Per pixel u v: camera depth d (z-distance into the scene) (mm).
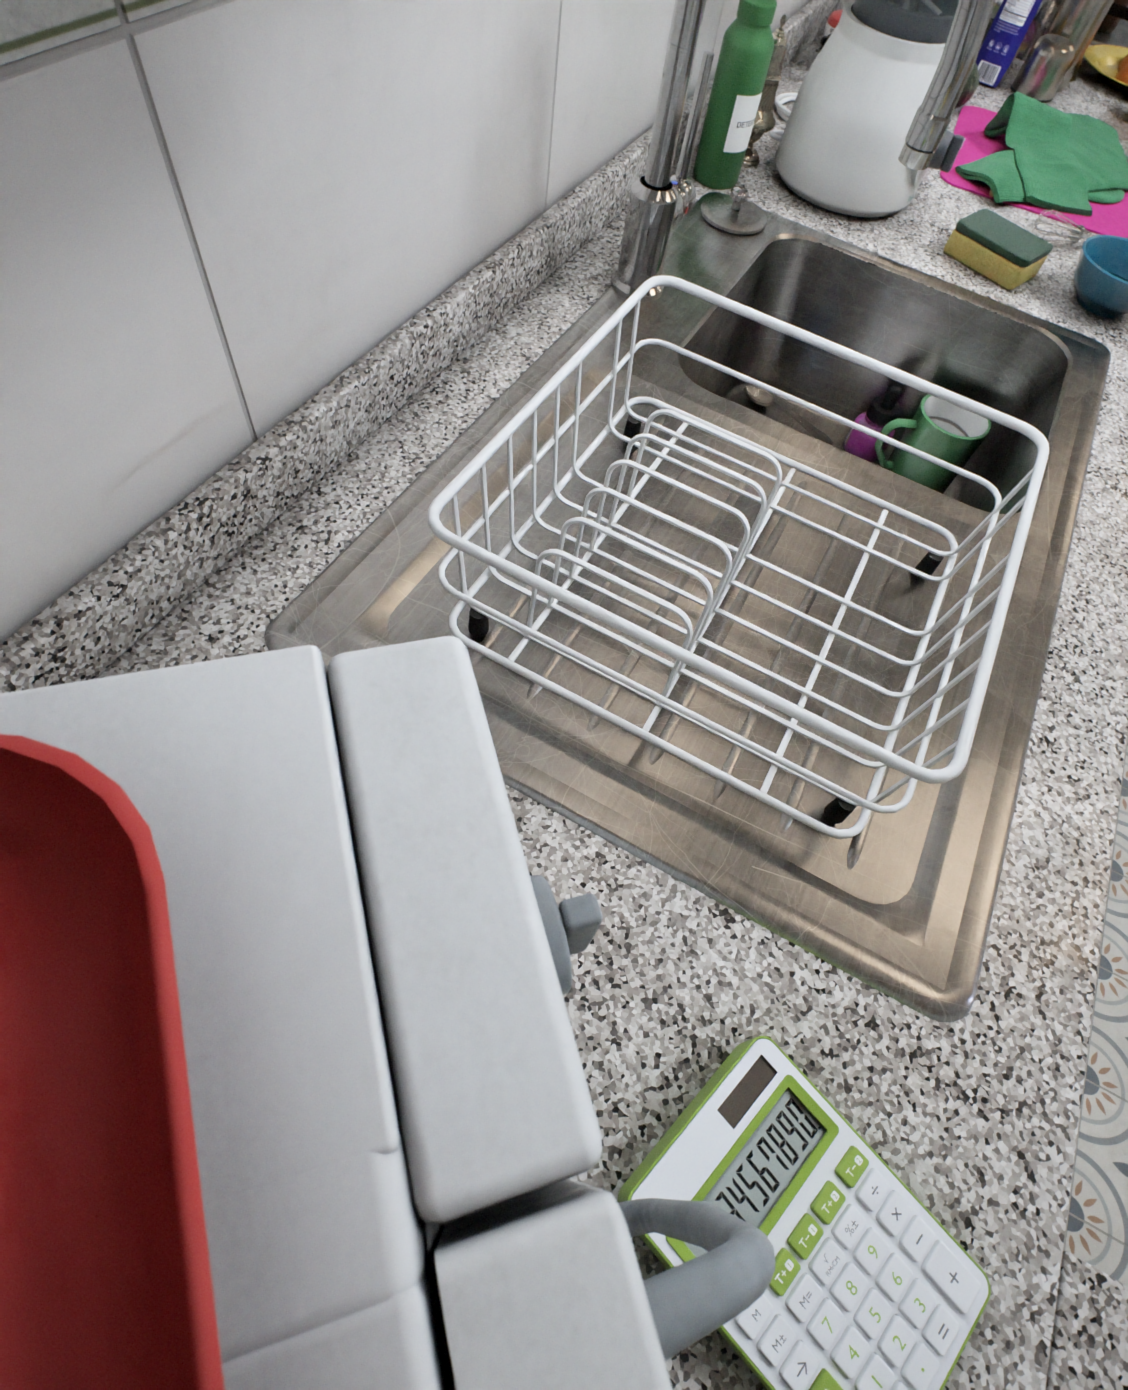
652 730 463
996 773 470
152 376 388
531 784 425
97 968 108
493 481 551
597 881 404
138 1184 95
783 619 523
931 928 411
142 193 338
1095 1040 1309
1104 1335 327
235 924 121
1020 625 540
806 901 410
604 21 612
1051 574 569
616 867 410
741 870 415
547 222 654
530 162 611
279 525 505
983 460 848
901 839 445
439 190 524
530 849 409
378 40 416
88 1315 91
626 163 734
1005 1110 370
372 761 141
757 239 782
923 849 443
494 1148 111
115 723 136
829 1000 387
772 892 411
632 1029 367
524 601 501
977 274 807
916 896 424
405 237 515
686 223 778
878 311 820
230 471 457
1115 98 1150
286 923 122
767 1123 333
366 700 148
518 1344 100
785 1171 326
